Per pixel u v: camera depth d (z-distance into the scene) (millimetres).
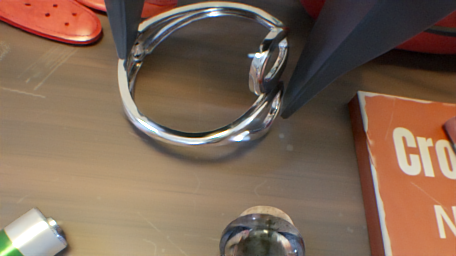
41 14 121
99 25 125
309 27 147
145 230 110
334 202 124
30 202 107
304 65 110
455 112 134
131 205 112
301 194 123
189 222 113
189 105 126
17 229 90
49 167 111
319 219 121
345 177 127
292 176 124
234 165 122
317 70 98
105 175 113
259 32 141
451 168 126
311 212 121
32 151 112
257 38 140
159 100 124
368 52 86
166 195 115
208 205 116
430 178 123
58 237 94
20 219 92
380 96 130
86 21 123
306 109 133
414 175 122
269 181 122
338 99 137
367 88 142
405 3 73
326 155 129
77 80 122
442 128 131
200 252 111
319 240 119
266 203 119
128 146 117
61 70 122
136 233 109
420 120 130
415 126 129
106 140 117
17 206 106
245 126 105
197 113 125
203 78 130
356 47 86
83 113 118
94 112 119
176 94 126
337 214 123
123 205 111
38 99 117
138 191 113
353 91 140
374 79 144
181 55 132
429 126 130
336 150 130
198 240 112
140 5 106
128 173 115
